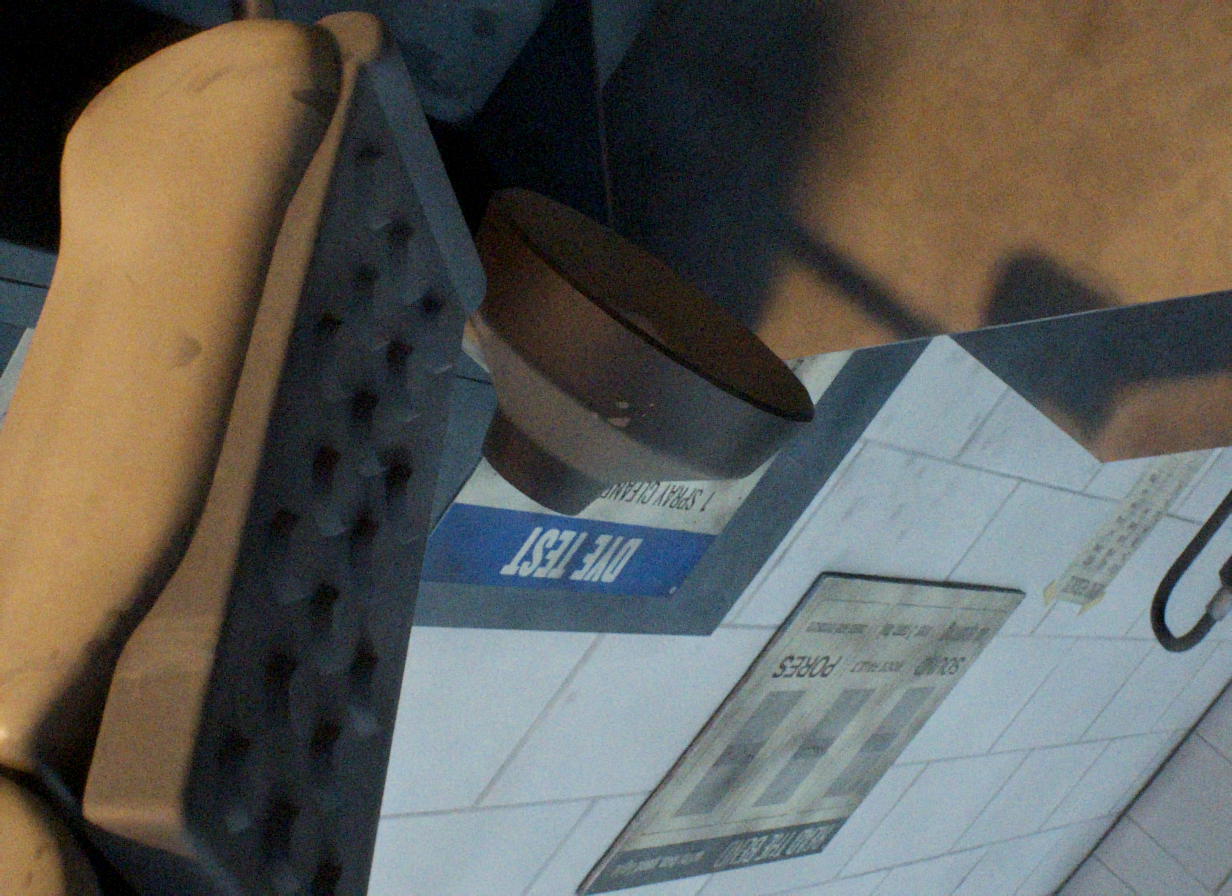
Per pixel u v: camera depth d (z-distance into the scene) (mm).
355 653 74
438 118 1062
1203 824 3704
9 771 62
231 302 71
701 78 1113
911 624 2158
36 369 72
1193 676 3442
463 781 1661
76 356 72
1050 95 1015
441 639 1482
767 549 1717
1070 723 3000
